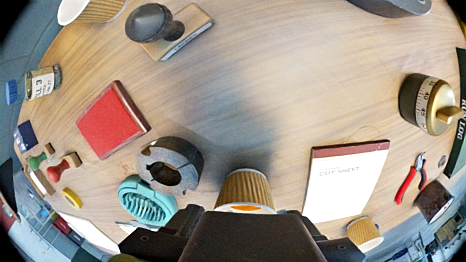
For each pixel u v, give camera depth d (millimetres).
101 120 169
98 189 249
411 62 123
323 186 195
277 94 159
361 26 118
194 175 167
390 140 170
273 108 166
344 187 195
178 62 151
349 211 217
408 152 175
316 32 129
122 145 183
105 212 287
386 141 165
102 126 172
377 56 130
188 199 229
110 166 217
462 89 104
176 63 151
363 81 145
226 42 141
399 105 149
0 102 95
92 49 142
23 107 186
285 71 149
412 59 121
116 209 271
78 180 249
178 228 77
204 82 159
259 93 160
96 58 148
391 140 170
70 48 139
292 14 124
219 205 144
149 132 186
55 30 123
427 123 105
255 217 50
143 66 153
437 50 101
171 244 55
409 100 126
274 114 168
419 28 96
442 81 81
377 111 156
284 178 201
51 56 140
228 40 140
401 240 2103
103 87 164
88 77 158
